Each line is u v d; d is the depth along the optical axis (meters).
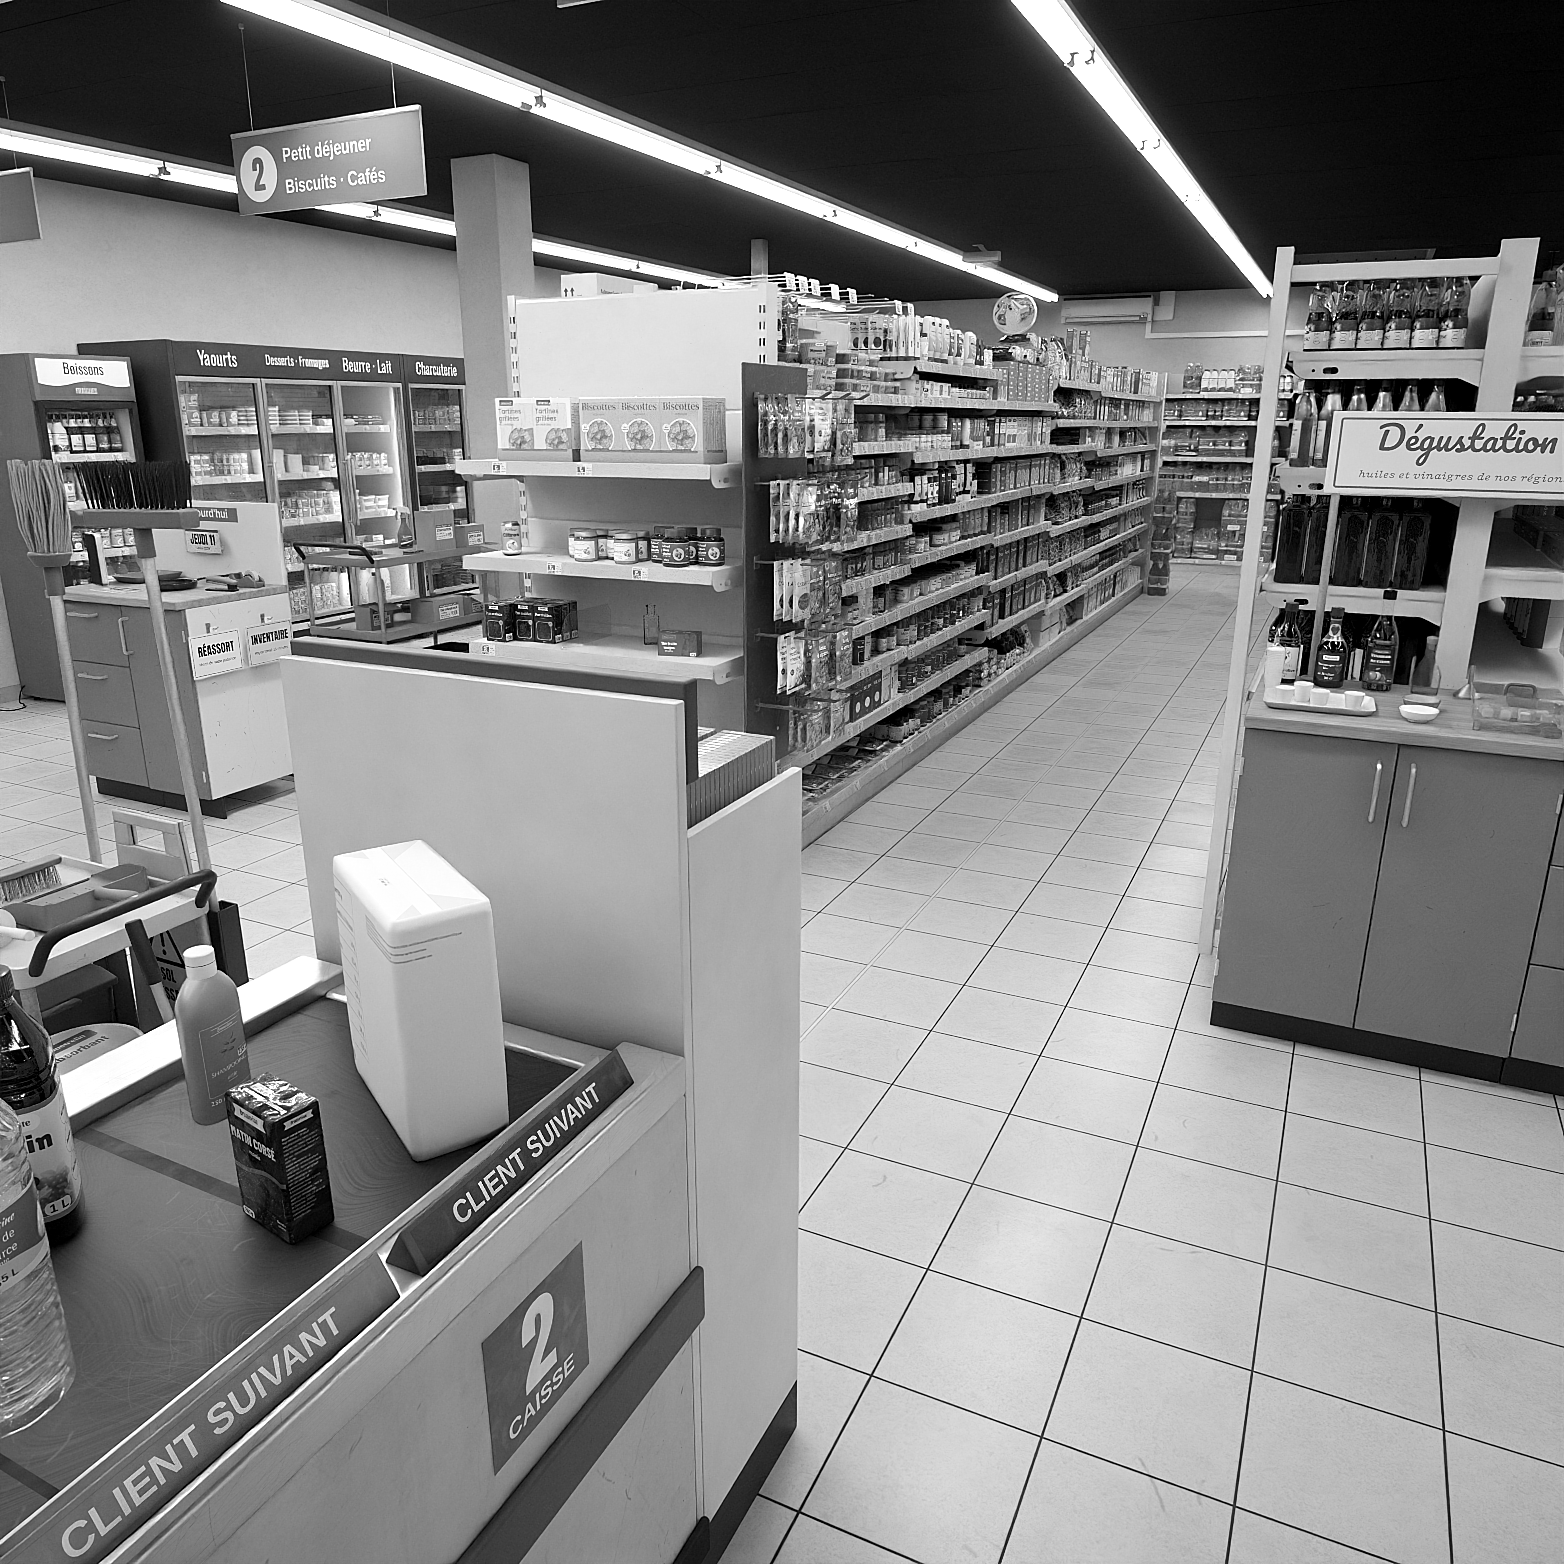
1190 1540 1.728
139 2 3.873
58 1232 1.075
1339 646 3.377
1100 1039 3.145
